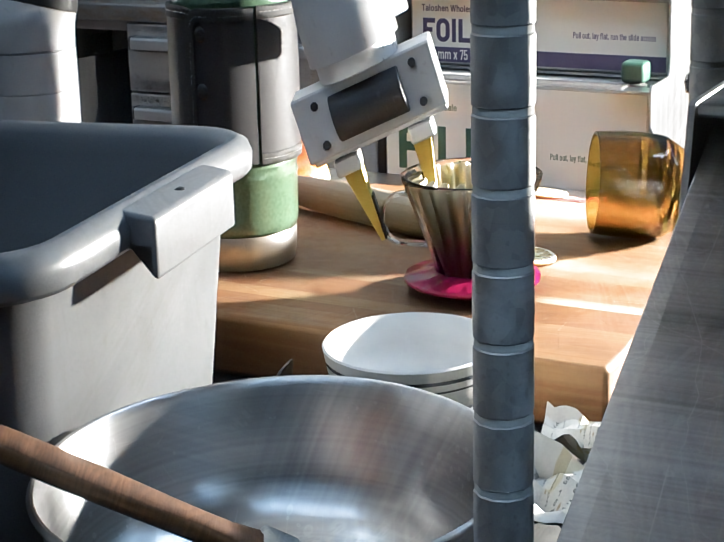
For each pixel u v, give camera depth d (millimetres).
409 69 1123
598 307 1132
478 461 580
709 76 844
